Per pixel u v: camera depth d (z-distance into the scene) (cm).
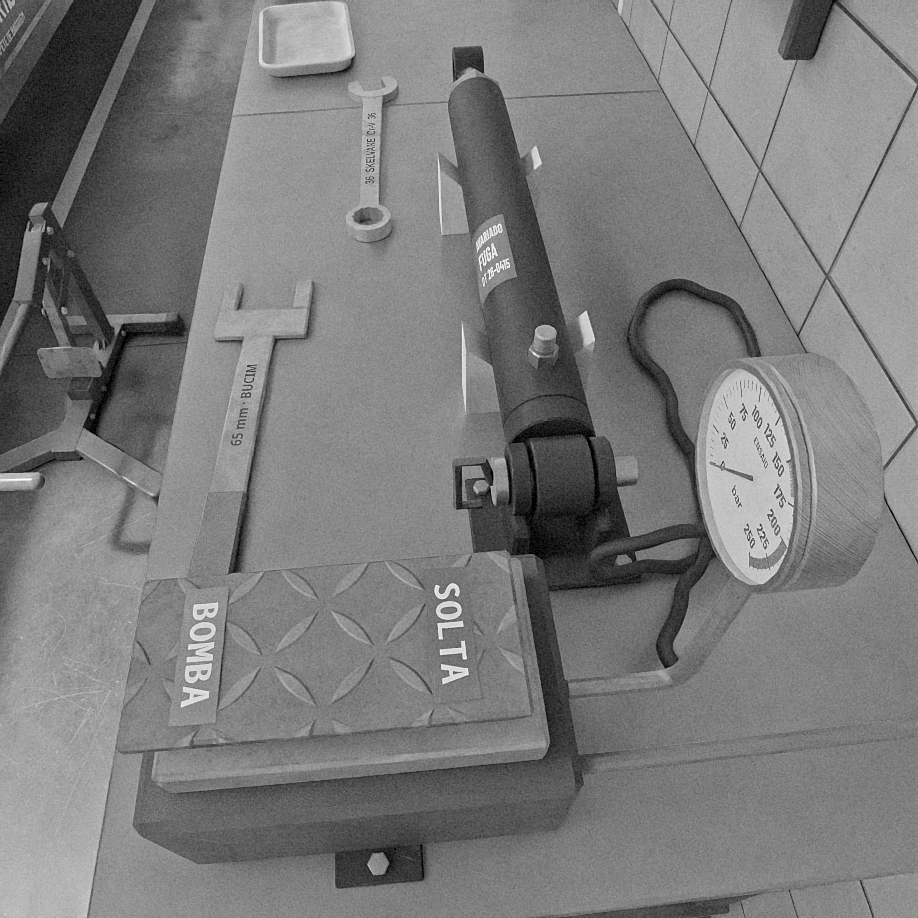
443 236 91.3
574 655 58.1
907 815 50.4
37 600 160.7
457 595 41.9
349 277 86.7
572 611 60.4
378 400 74.8
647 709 55.4
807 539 26.3
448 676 39.0
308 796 40.9
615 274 86.3
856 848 49.3
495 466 56.7
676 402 72.6
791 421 26.1
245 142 105.8
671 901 48.2
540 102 111.5
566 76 116.5
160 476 175.6
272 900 48.0
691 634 59.0
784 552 28.0
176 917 47.5
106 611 158.9
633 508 66.4
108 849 50.0
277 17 130.2
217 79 307.4
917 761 52.6
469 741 39.7
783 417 26.3
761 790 51.7
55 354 183.8
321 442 71.6
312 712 38.0
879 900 72.4
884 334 65.5
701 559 60.5
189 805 40.6
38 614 158.6
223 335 79.8
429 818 42.6
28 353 208.3
